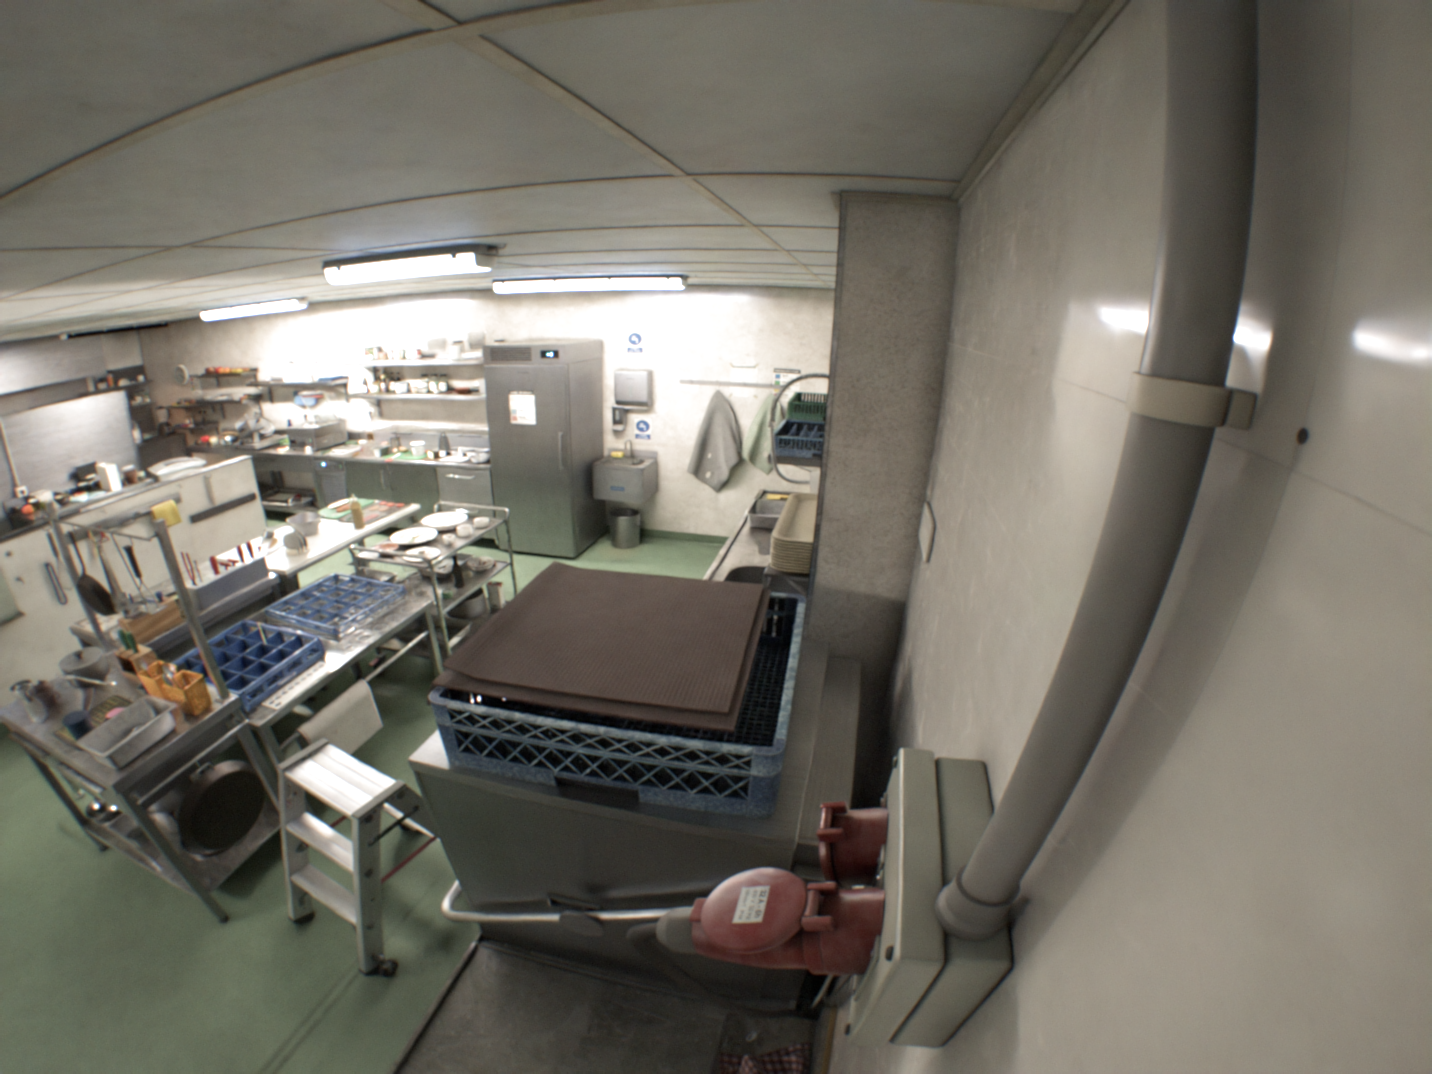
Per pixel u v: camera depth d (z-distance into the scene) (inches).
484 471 201.25
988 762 18.49
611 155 30.47
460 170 32.03
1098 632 9.06
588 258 97.31
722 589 48.01
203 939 64.75
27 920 57.72
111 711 65.77
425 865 86.52
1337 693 5.01
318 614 111.70
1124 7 9.57
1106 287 12.93
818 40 15.13
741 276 143.80
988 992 12.10
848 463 47.01
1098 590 8.98
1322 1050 3.34
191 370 247.13
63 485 162.76
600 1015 38.33
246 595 105.52
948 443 37.60
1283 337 6.46
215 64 12.90
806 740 39.36
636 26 14.43
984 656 21.83
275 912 72.52
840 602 51.93
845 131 24.77
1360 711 4.61
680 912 17.44
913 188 35.75
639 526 220.67
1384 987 3.09
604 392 210.42
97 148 16.92
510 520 205.88
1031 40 13.19
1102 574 8.89
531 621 42.16
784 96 20.57
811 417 129.98
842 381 44.59
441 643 135.32
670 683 35.75
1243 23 4.95
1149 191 10.18
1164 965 6.44
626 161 31.95
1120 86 10.75
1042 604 16.24
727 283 181.26
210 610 97.27
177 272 63.83
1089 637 9.21
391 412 231.71
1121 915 8.11
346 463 212.90
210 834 65.82
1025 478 19.54
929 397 43.67
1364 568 4.91
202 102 15.44
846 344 43.42
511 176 34.68
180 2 9.09
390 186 34.43
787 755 37.90
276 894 75.75
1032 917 11.60
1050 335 17.55
